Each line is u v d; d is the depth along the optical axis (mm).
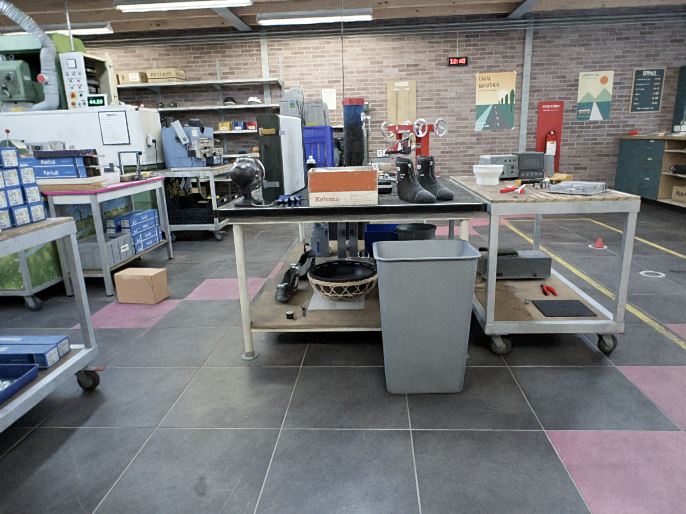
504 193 2306
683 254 4049
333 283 2523
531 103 7190
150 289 3227
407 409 1914
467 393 2014
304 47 7165
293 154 2608
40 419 1927
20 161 3238
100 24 6444
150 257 4569
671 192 6290
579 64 7012
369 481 1522
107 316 3049
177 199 5485
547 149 7201
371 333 2654
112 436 1800
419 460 1612
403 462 1605
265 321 2403
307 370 2258
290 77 7292
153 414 1936
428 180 2309
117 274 3254
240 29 7046
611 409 1865
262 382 2161
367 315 2438
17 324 2963
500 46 7011
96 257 3442
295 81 7303
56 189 3265
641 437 1692
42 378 1871
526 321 2266
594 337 2509
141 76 7026
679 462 1560
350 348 2476
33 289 3155
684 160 6175
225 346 2550
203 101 7459
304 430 1798
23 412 1709
